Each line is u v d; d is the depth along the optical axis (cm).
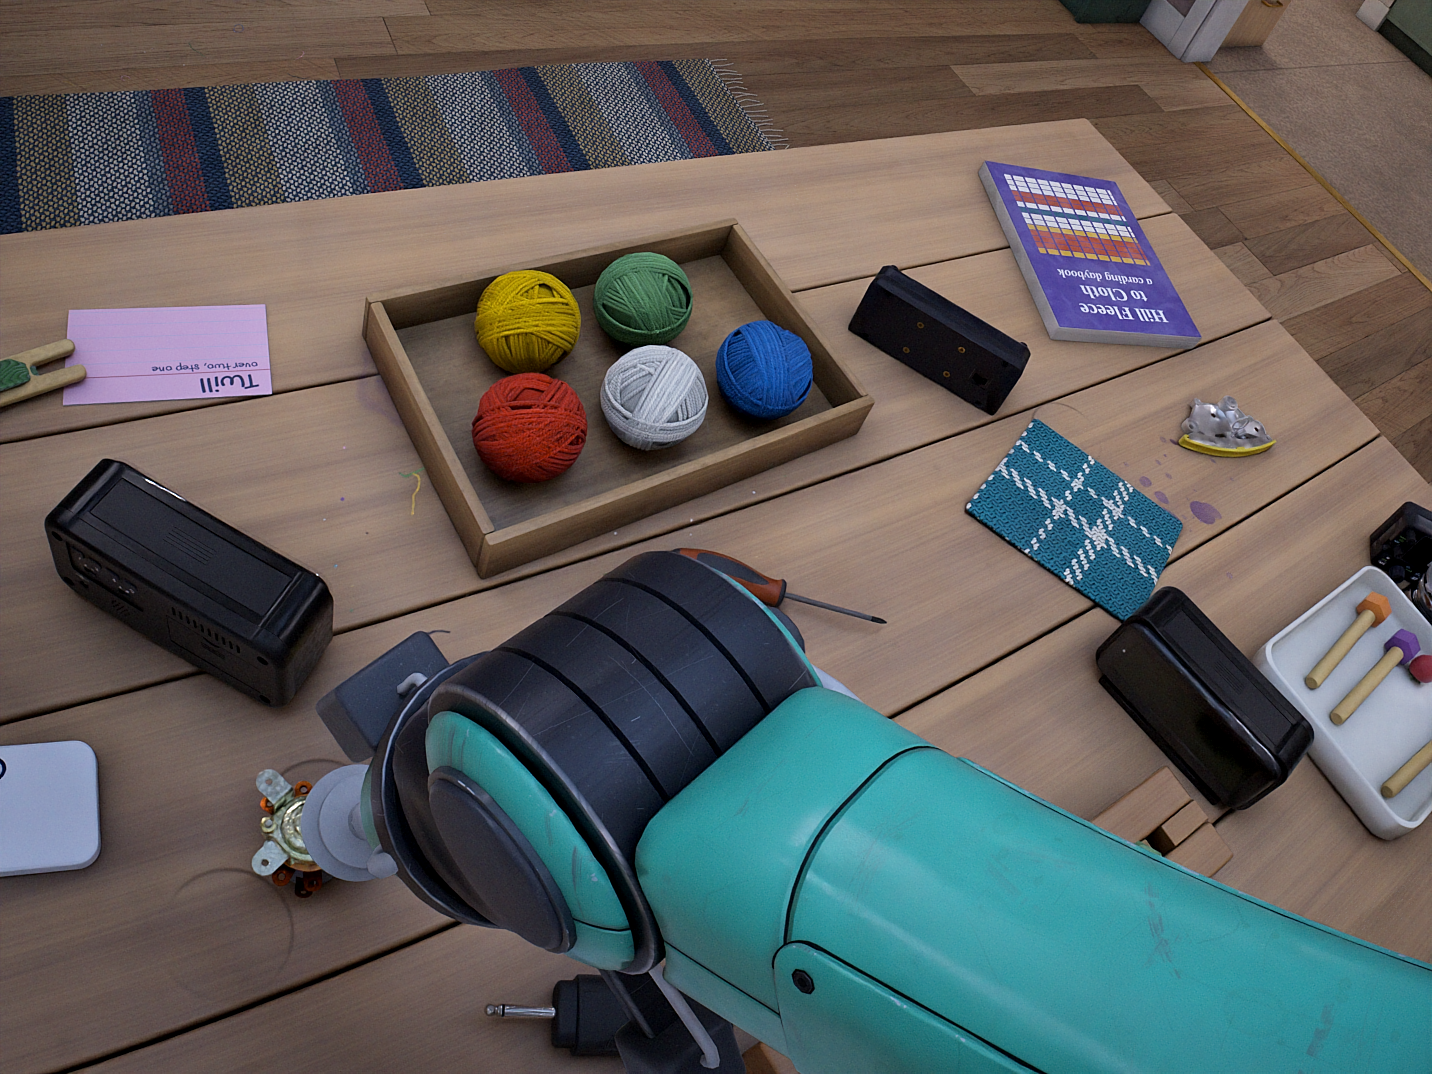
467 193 84.7
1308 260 290.9
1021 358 87.9
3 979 35.5
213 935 41.5
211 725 48.6
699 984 16.9
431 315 72.9
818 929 15.0
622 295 75.3
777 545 72.4
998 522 81.1
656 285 76.0
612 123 215.5
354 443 64.5
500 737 18.1
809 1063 15.6
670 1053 24.2
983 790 17.1
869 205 105.2
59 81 162.5
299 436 63.1
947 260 104.2
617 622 20.2
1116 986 13.5
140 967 38.9
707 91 237.2
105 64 169.8
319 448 63.1
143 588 46.6
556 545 64.4
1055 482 86.7
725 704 19.5
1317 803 72.5
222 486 58.4
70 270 63.5
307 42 196.3
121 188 153.0
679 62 241.4
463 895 22.2
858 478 79.7
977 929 14.5
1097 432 93.9
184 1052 37.2
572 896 17.1
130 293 64.6
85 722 45.5
